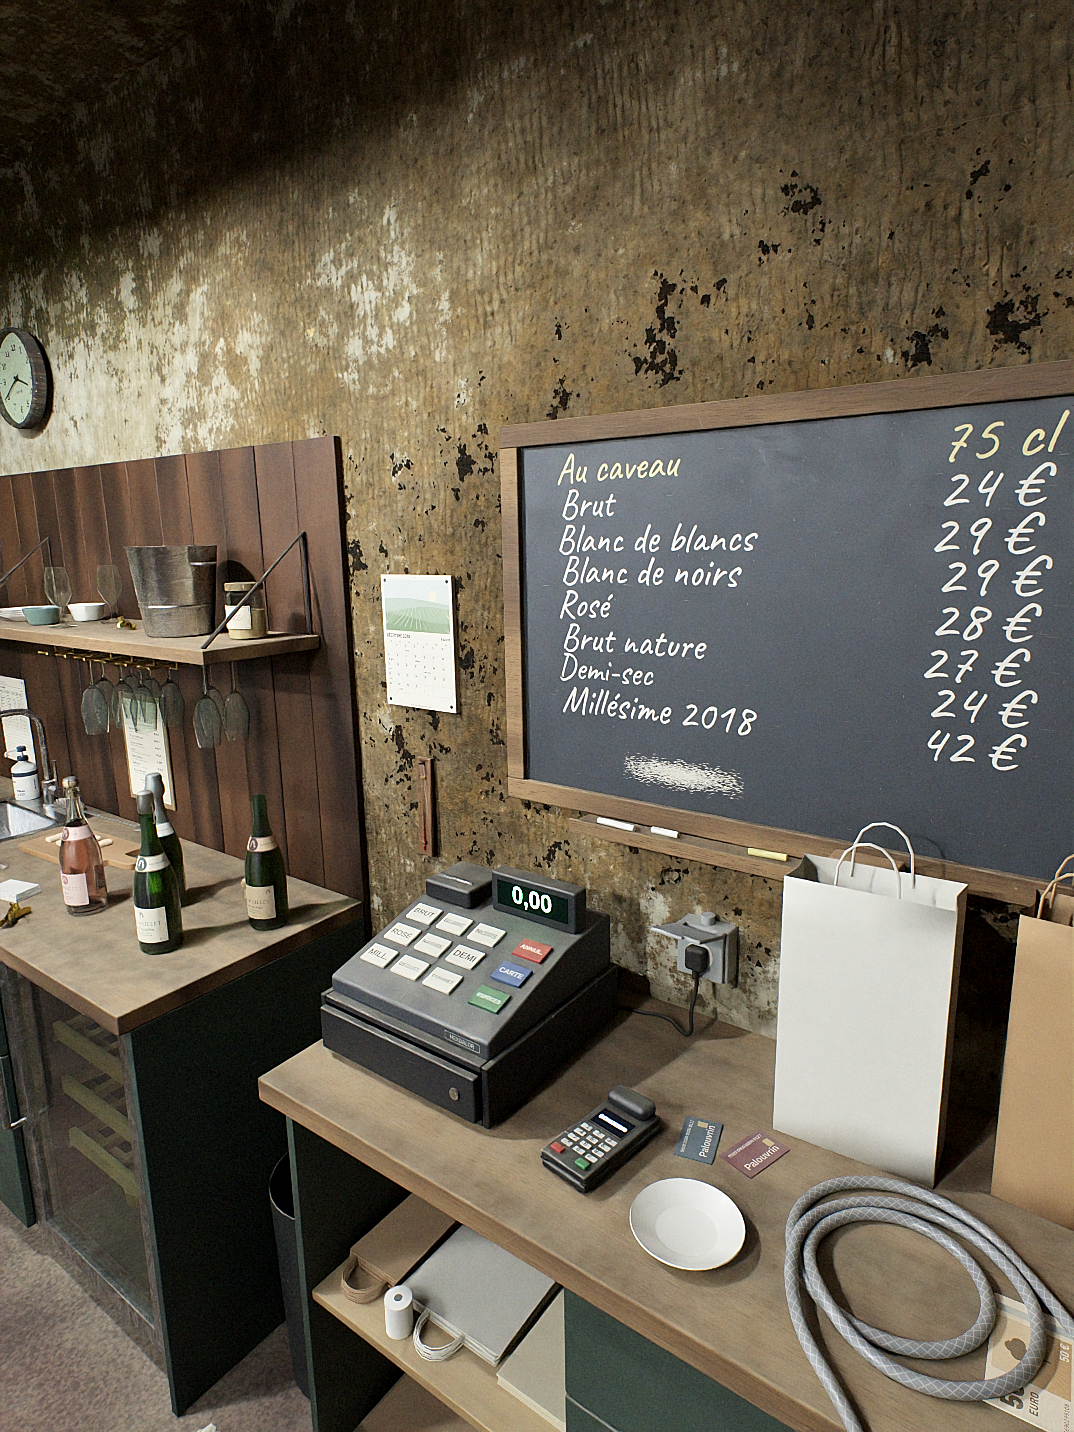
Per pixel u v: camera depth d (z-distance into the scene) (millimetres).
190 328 2065
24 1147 2084
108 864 2264
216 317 1994
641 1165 1160
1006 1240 1031
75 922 1933
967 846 1192
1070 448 1040
